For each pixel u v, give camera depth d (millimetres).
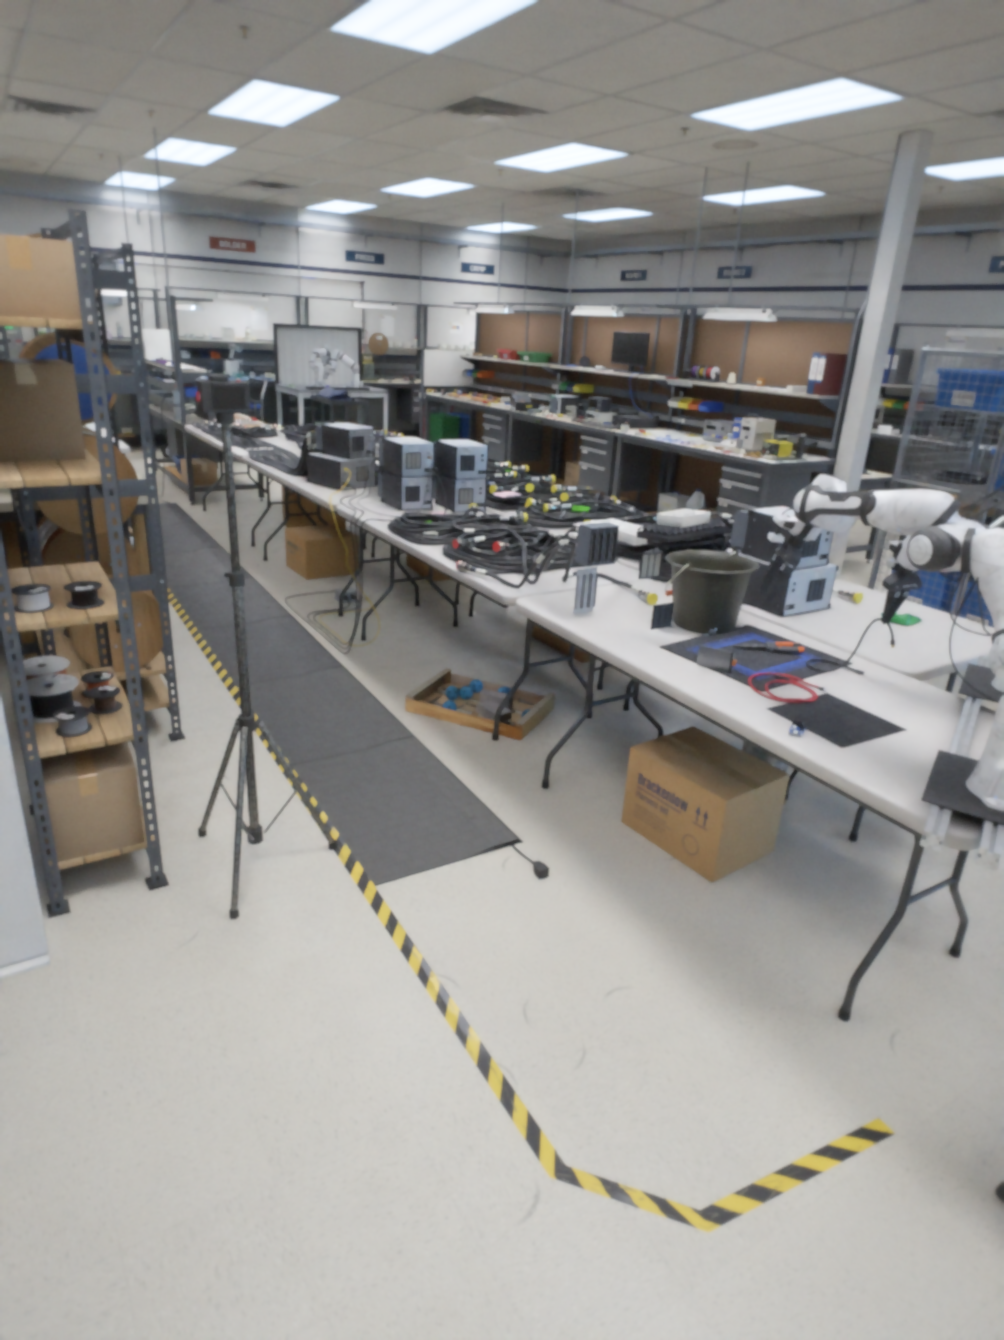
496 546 3550
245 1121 1890
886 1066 2132
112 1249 1619
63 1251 1610
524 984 2331
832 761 2079
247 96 5566
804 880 2854
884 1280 1641
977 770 1876
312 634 4816
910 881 2185
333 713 3854
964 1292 1628
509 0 3684
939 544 1868
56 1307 1520
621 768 3523
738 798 2729
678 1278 1624
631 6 3694
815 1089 2054
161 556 3259
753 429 6361
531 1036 2161
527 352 9178
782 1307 1585
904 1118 1990
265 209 10921
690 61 4385
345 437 4955
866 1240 1713
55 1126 1854
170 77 5248
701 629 2914
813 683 2552
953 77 4401
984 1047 2207
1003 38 3822
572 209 9916
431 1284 1590
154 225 10335
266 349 11525
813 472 6627
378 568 6173
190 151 7607
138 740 2444
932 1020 2287
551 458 9442
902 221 5651
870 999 2348
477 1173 1804
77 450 2411
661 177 7614
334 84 5196
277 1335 1497
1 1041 2059
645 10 3733
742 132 5810
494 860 2867
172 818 3000
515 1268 1625
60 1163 1775
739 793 2743
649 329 7927
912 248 8737
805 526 2342
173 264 10587
